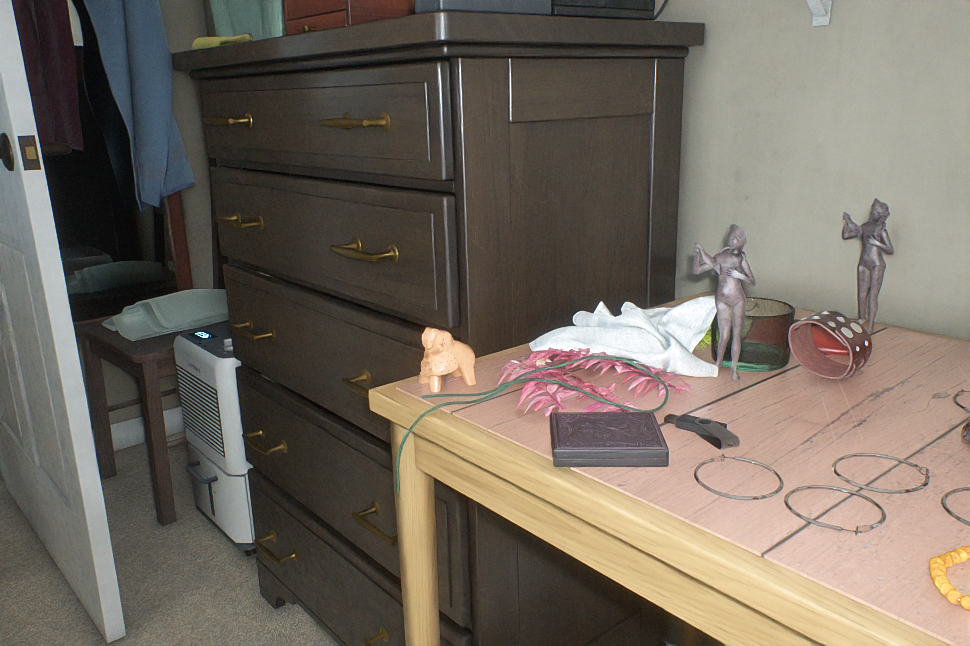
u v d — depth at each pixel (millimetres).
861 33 975
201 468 1915
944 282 958
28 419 1788
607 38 998
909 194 968
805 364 824
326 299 1224
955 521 549
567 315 1099
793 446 667
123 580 1813
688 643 1308
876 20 959
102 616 1571
